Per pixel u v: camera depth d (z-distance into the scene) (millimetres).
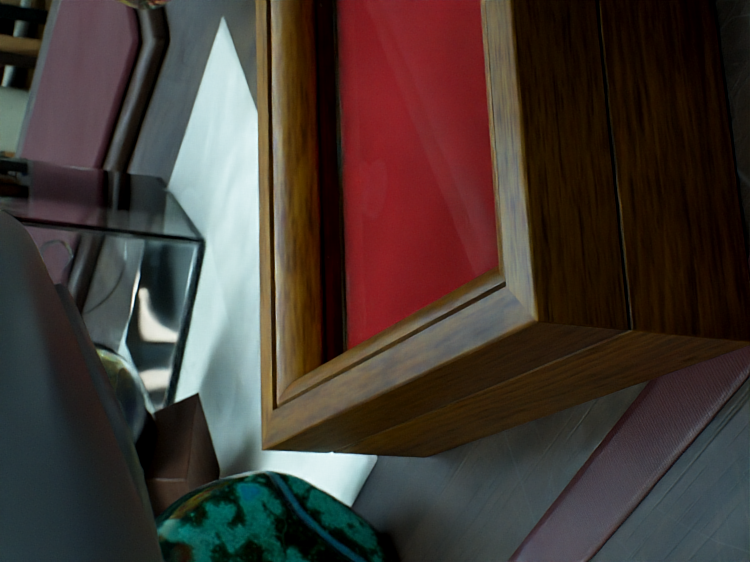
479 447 274
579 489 238
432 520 290
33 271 87
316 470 352
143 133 562
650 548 219
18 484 67
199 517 285
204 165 473
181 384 473
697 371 211
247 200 426
